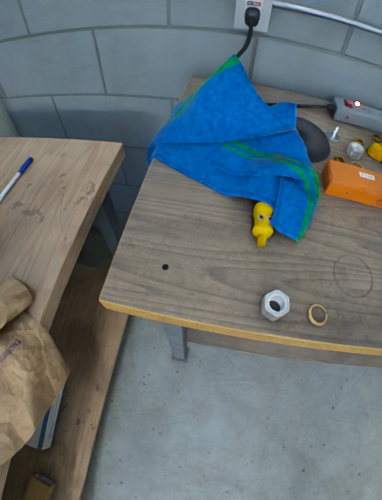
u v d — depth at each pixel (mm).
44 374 313
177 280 336
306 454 908
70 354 855
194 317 314
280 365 1105
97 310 937
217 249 359
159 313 316
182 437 958
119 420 983
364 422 957
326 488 825
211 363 1113
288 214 355
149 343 1151
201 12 470
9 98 743
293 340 306
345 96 560
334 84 543
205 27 500
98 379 819
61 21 512
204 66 588
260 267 347
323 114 533
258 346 941
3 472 240
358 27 394
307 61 515
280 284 335
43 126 846
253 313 317
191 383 1070
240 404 1026
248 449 931
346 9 387
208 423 987
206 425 983
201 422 989
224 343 947
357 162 451
